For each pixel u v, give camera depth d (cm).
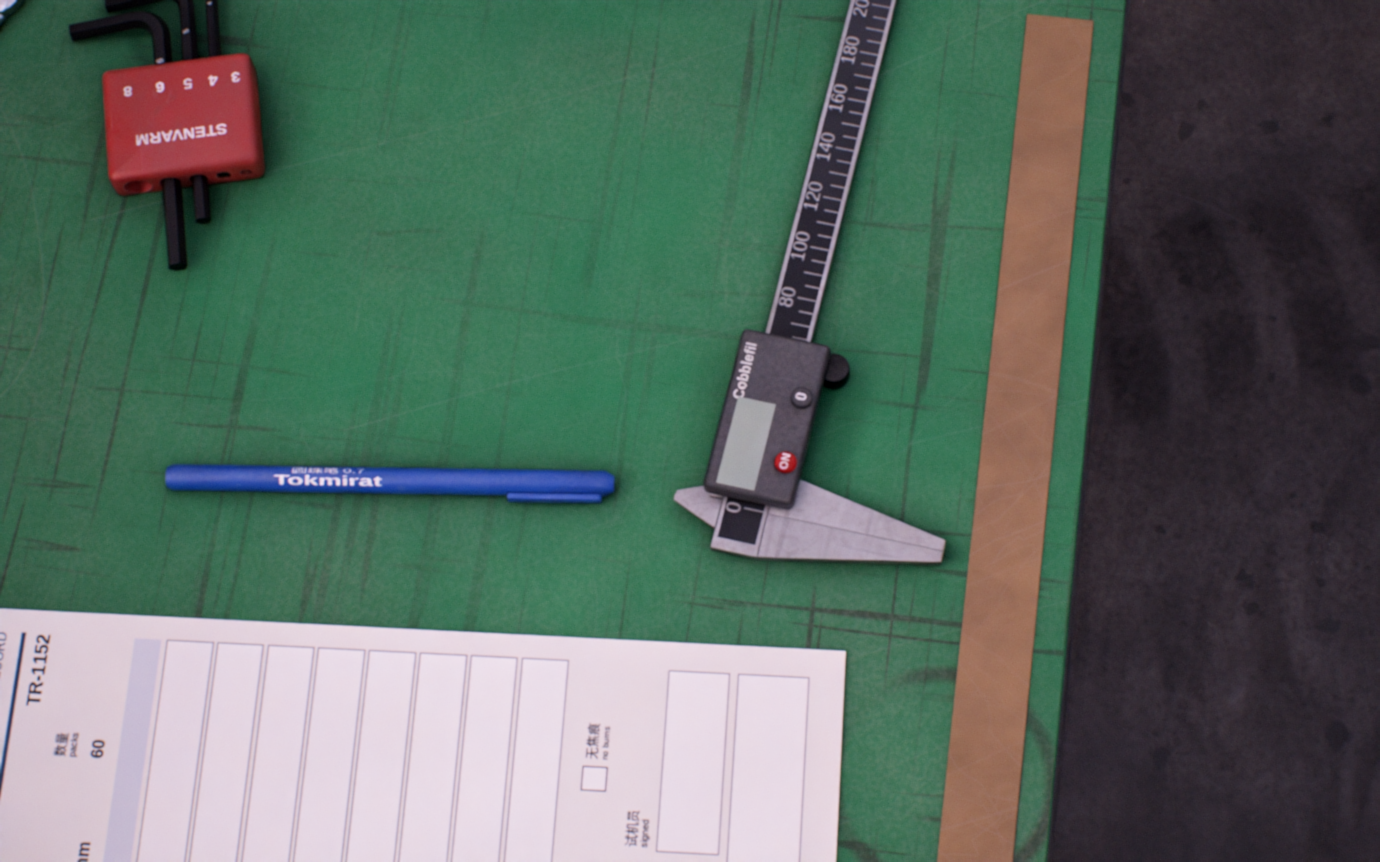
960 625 92.7
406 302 97.6
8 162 100.1
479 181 99.2
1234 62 189.3
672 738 91.6
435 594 93.7
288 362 96.9
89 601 94.0
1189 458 179.2
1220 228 184.9
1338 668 173.9
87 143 100.3
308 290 97.9
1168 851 170.1
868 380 96.0
